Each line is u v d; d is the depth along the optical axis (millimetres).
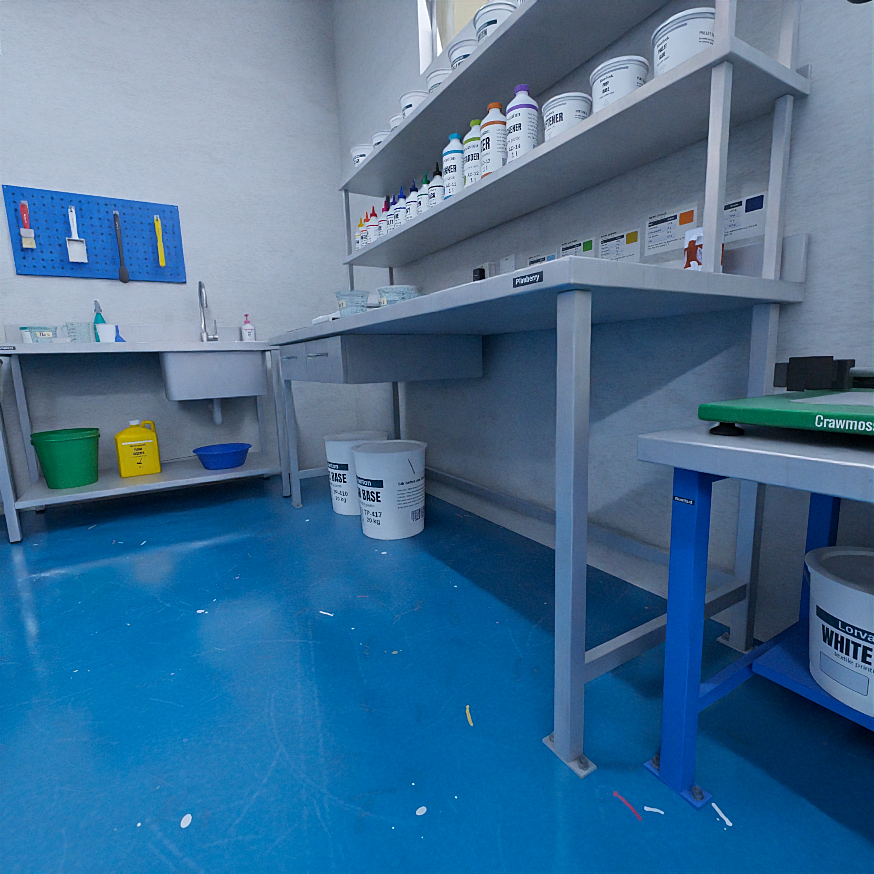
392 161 2090
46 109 2390
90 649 1250
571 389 743
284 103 2949
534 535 1895
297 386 3197
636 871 671
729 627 1257
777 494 1126
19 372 2397
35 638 1311
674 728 776
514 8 1405
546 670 1108
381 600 1459
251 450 3093
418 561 1735
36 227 2408
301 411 3231
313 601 1466
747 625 1134
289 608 1429
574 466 761
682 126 1089
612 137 1132
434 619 1342
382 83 2560
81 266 2518
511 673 1101
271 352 2500
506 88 1554
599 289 729
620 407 1479
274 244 3016
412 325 1329
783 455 553
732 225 1145
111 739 942
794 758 848
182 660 1190
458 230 1899
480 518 2184
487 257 1957
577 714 840
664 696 786
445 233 1938
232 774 852
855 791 781
